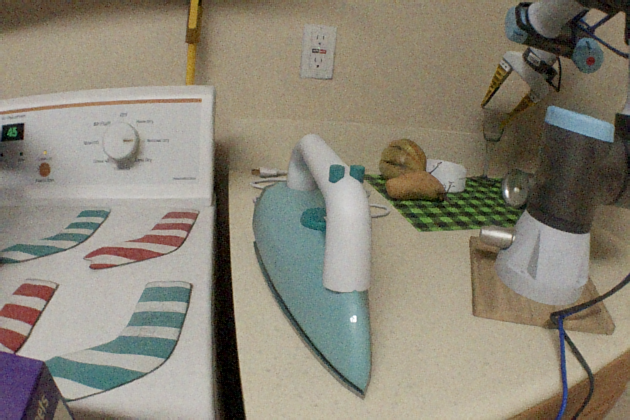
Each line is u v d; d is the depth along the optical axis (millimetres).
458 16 760
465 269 444
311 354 291
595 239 563
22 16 517
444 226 567
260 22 675
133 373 233
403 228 550
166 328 288
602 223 626
